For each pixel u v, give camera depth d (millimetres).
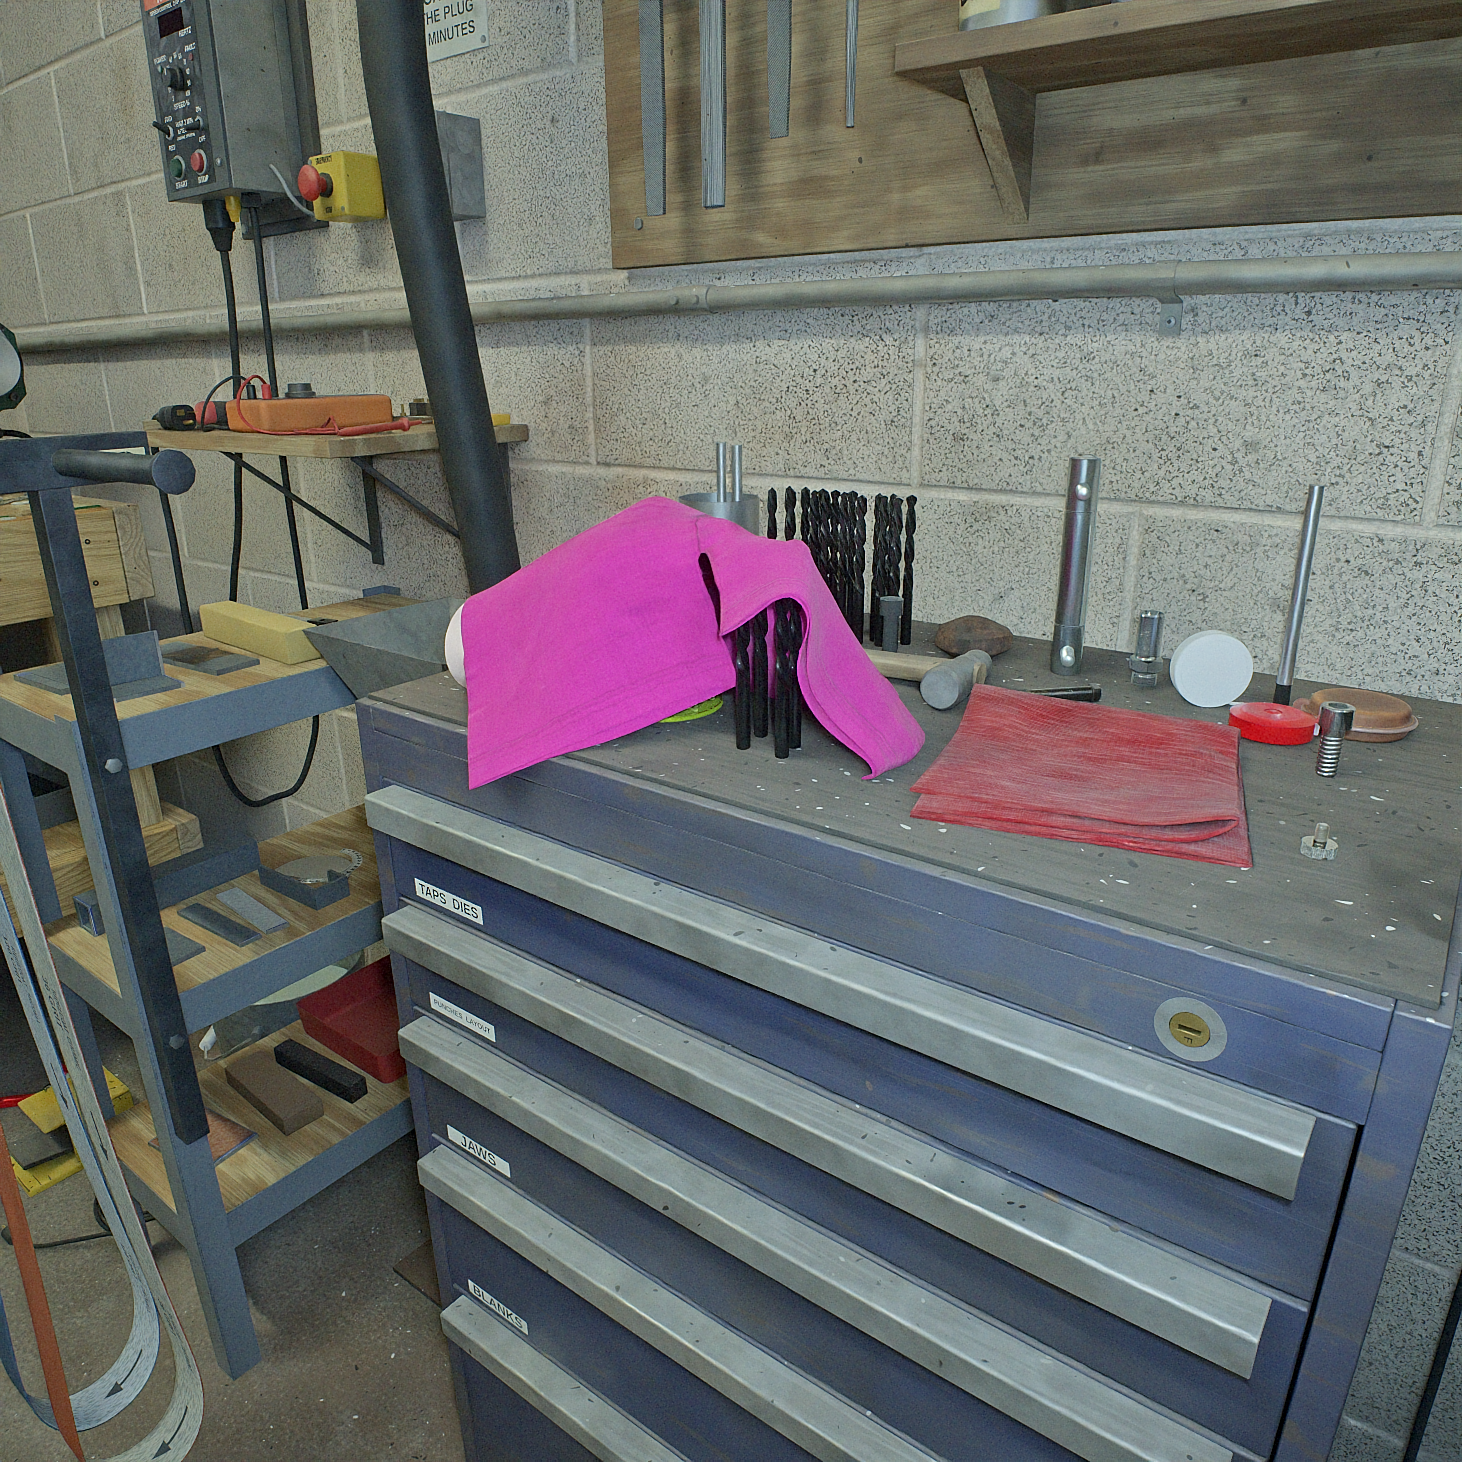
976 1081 514
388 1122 1282
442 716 714
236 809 1983
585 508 1212
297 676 1068
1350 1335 431
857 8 807
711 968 608
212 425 1203
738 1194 645
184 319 1629
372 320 1302
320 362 1443
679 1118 665
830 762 624
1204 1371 479
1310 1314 893
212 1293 1120
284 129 1297
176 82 1255
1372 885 470
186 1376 931
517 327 1199
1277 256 733
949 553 951
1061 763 603
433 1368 1181
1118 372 821
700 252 1000
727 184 962
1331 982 405
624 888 607
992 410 891
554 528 1252
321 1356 1195
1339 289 696
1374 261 675
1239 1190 444
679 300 1012
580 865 635
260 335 1471
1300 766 609
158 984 980
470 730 688
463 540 1119
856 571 858
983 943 490
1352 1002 395
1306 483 762
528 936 710
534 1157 785
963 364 895
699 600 640
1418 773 597
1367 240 698
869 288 894
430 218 971
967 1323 554
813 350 978
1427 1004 386
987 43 680
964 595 954
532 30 1071
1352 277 684
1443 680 743
